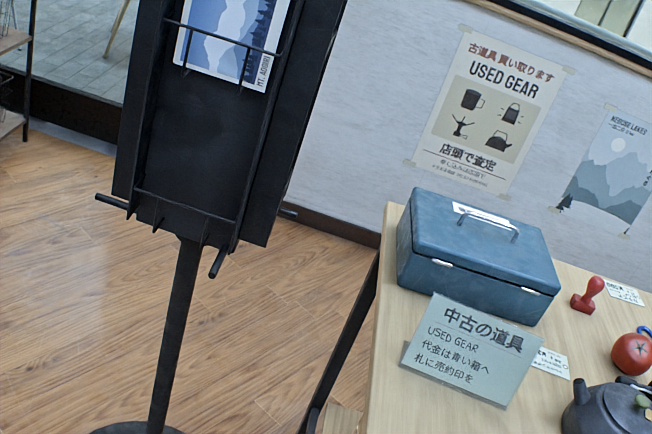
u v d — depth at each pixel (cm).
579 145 193.1
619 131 188.3
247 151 66.6
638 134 187.7
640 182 196.1
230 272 189.2
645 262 211.9
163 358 93.0
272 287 189.5
